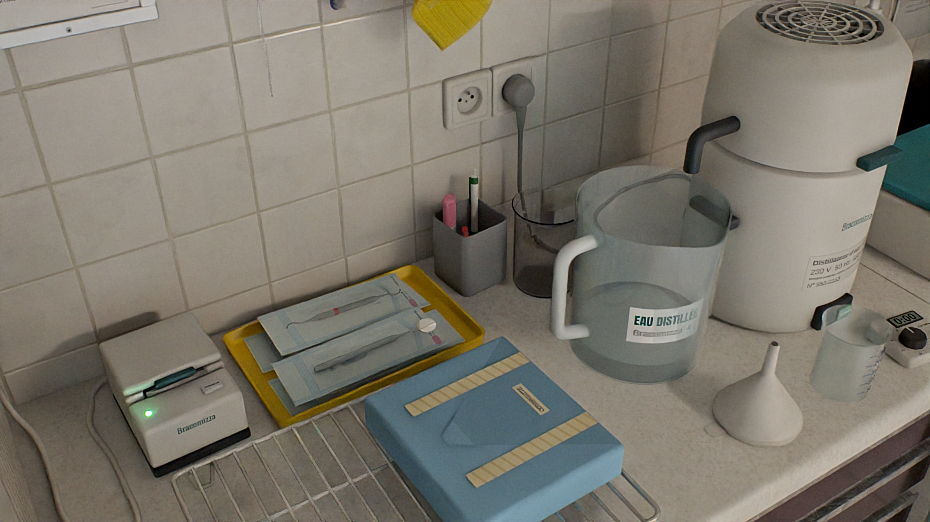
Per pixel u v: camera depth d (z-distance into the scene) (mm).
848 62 967
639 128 1416
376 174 1186
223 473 980
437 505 877
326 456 999
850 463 1104
